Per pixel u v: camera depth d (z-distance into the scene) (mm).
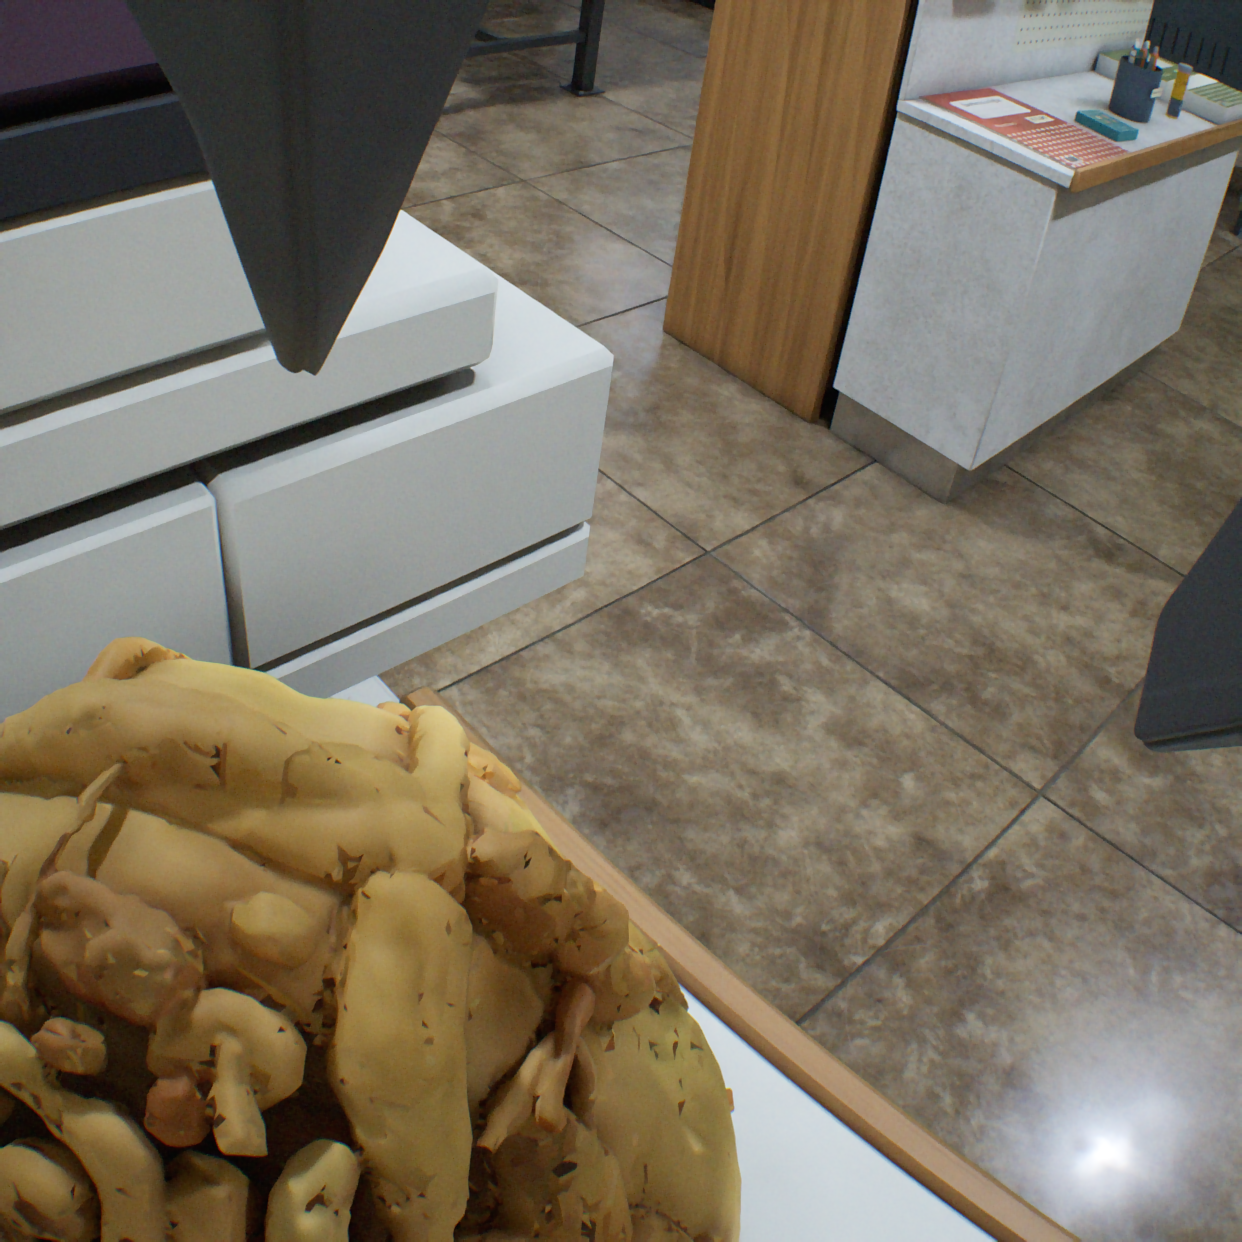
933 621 1713
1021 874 1314
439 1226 87
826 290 2024
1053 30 2055
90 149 212
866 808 1390
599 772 1391
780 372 2154
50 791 107
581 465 368
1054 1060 1079
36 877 97
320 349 75
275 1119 98
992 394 1835
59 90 204
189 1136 80
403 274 303
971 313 1824
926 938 1223
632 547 1773
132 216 226
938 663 1635
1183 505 2068
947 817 1387
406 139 71
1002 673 1630
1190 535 1986
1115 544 1936
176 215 234
